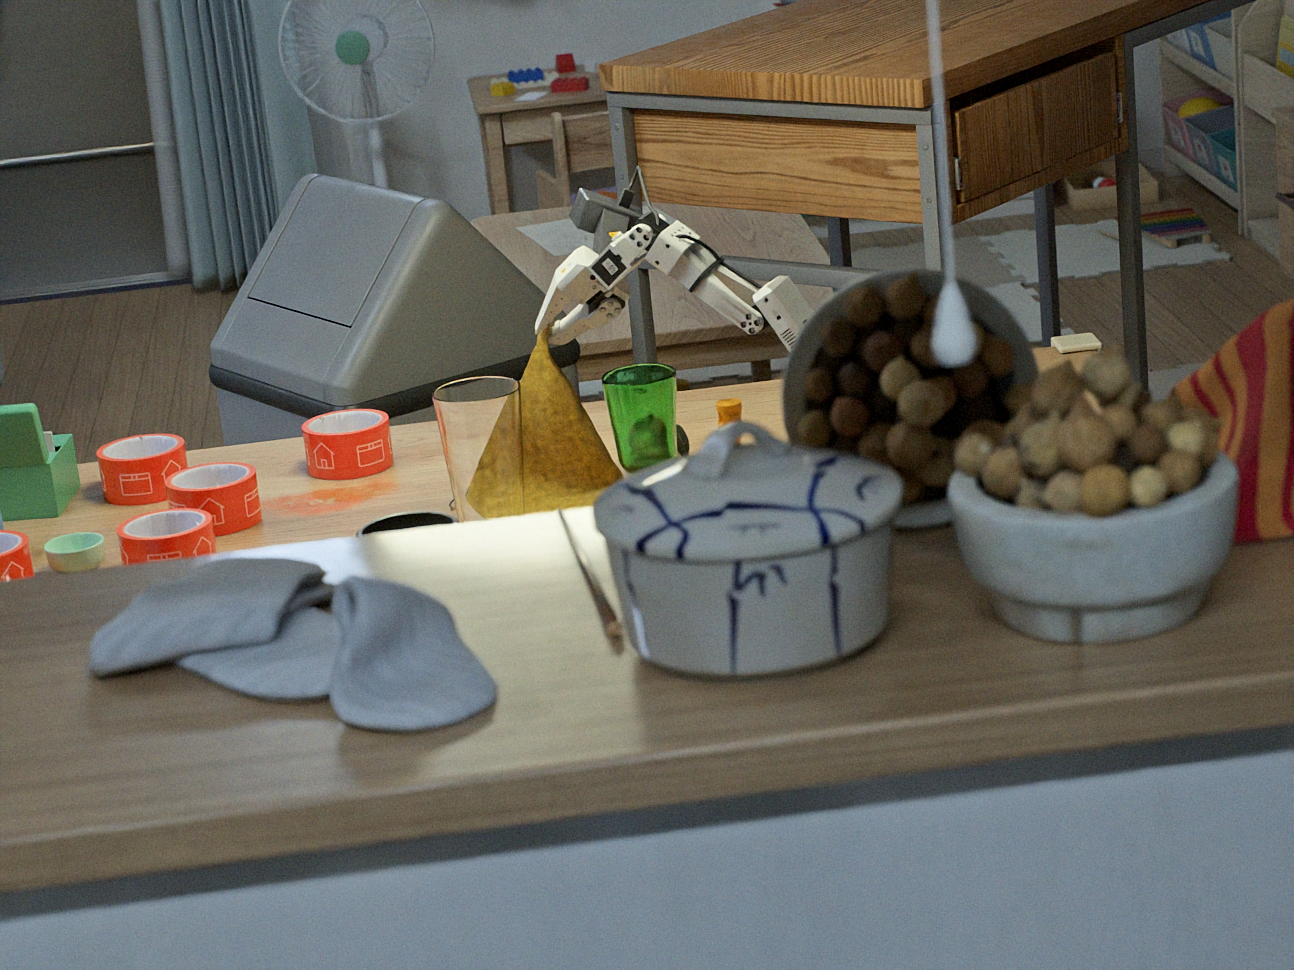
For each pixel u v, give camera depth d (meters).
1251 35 6.501
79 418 6.147
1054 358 3.406
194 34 6.863
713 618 1.524
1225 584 1.615
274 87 6.887
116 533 3.118
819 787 1.511
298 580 1.687
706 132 3.827
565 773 1.467
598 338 4.825
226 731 1.548
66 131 8.781
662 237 2.876
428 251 3.787
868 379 1.706
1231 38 6.564
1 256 7.656
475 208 7.201
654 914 1.522
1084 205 7.035
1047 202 4.720
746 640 1.526
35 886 1.455
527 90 6.850
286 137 6.931
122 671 1.635
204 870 1.488
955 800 1.521
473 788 1.464
